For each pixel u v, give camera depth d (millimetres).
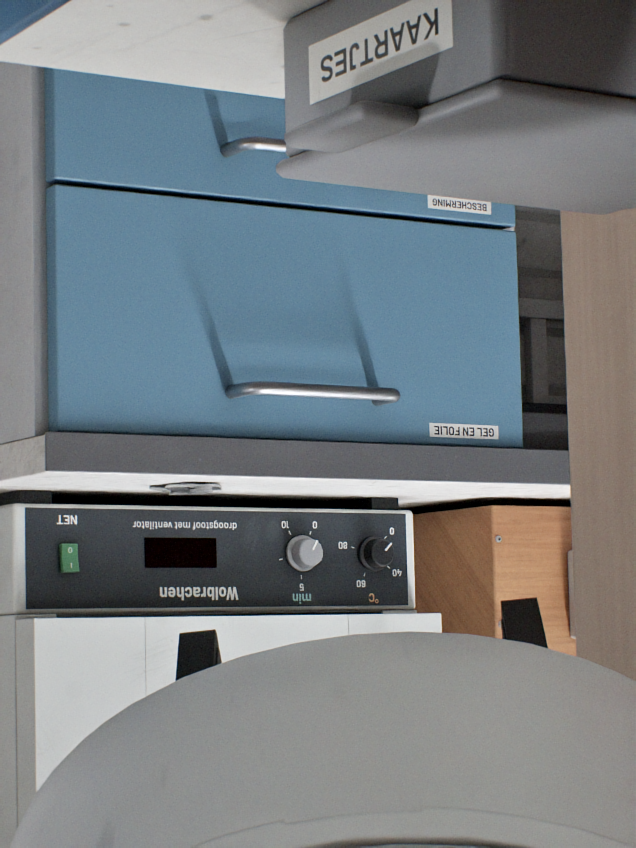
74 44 535
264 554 1917
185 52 545
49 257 1688
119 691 1788
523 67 450
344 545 1962
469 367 1878
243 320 1763
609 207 560
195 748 197
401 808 182
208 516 1891
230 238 1764
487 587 2025
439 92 463
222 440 1733
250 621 1860
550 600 2049
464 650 207
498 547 2023
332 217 1818
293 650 209
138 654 1800
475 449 1864
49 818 203
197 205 1750
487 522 2028
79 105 1703
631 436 616
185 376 1729
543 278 2763
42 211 1697
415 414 1843
